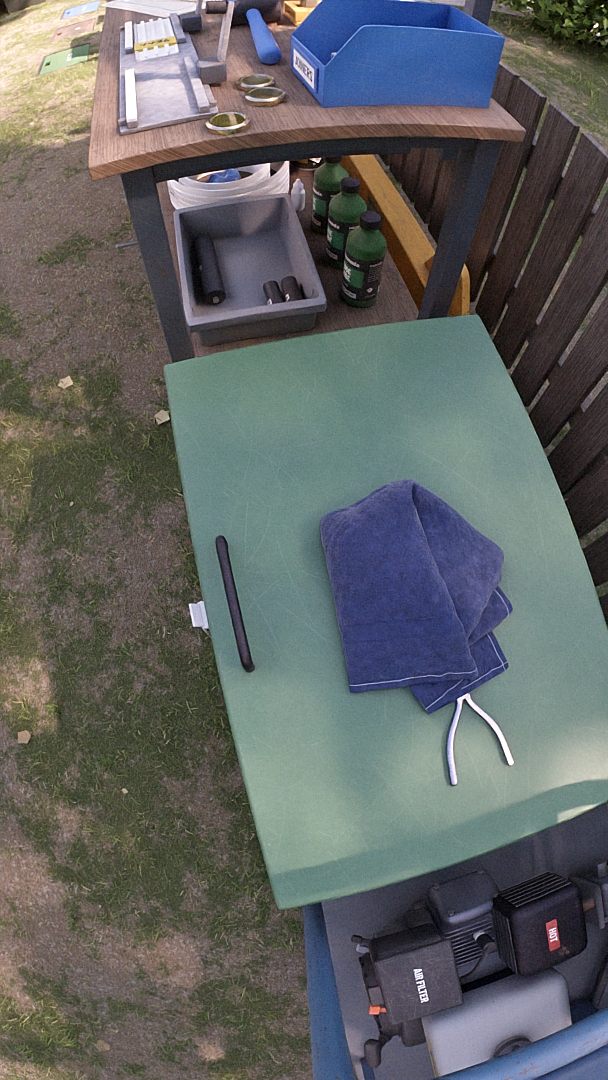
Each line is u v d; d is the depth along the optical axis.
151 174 0.553
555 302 0.988
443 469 0.681
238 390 0.715
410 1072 0.732
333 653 0.612
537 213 0.924
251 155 0.566
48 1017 0.837
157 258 0.693
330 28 0.505
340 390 0.715
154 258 0.691
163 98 0.529
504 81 0.800
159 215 0.620
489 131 0.533
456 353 0.738
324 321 1.054
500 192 1.016
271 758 0.576
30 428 1.270
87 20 2.468
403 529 0.588
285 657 0.610
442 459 0.686
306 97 0.536
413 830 0.550
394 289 1.086
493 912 0.637
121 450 1.250
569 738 0.578
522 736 0.581
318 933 0.607
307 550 0.648
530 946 0.555
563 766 0.568
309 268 0.980
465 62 0.469
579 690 0.596
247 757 0.576
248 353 0.734
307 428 0.697
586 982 0.783
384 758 0.576
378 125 0.517
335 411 0.705
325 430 0.696
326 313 1.061
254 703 0.595
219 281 1.037
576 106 1.944
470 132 0.535
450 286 0.882
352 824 0.553
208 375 0.723
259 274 1.091
